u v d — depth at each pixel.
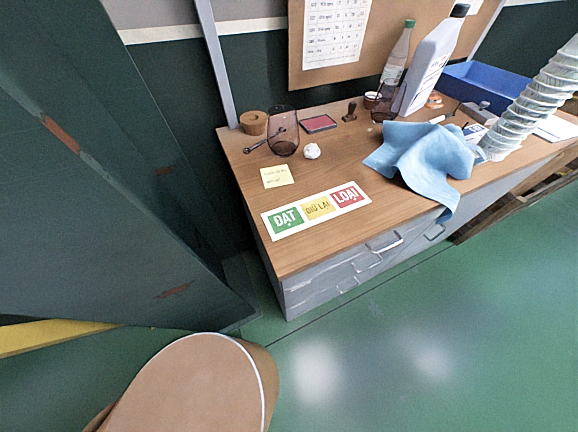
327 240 0.387
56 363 0.994
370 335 1.071
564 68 0.378
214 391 0.470
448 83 0.761
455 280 1.254
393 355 1.018
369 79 0.771
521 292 1.211
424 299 1.184
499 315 1.133
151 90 0.515
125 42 0.435
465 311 1.145
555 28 1.019
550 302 1.177
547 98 0.411
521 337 1.068
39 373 0.970
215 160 0.747
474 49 0.817
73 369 0.980
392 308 1.154
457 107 0.666
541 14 0.904
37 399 0.913
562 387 0.945
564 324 1.107
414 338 1.064
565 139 0.596
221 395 0.466
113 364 0.992
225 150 0.562
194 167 0.732
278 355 1.017
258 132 0.597
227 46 0.514
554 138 0.593
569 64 0.372
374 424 0.869
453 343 1.051
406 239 0.712
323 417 0.881
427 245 1.148
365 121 0.662
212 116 0.626
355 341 1.055
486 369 0.985
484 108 0.691
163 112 0.562
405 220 0.420
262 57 0.565
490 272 1.286
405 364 0.996
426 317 1.126
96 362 0.997
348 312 1.140
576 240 1.433
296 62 0.564
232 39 0.508
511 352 1.028
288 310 0.765
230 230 1.120
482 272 1.286
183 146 0.657
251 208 0.435
